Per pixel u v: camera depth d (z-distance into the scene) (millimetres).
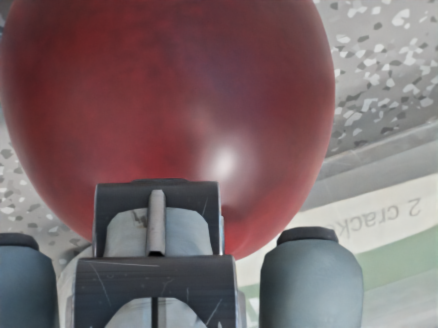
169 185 169
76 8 234
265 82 232
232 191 230
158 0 231
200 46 228
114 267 141
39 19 238
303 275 156
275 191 236
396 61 309
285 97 234
